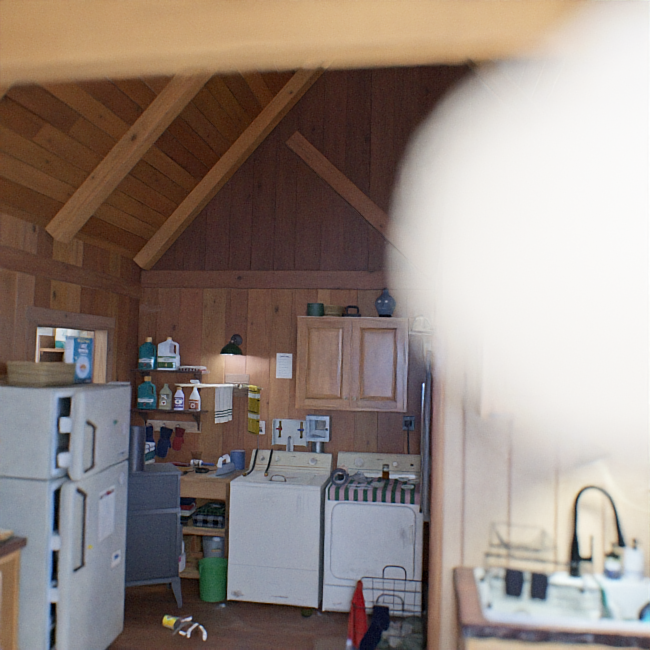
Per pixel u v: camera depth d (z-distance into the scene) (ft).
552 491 9.109
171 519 15.153
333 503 15.022
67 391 11.077
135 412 18.827
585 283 0.721
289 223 18.414
